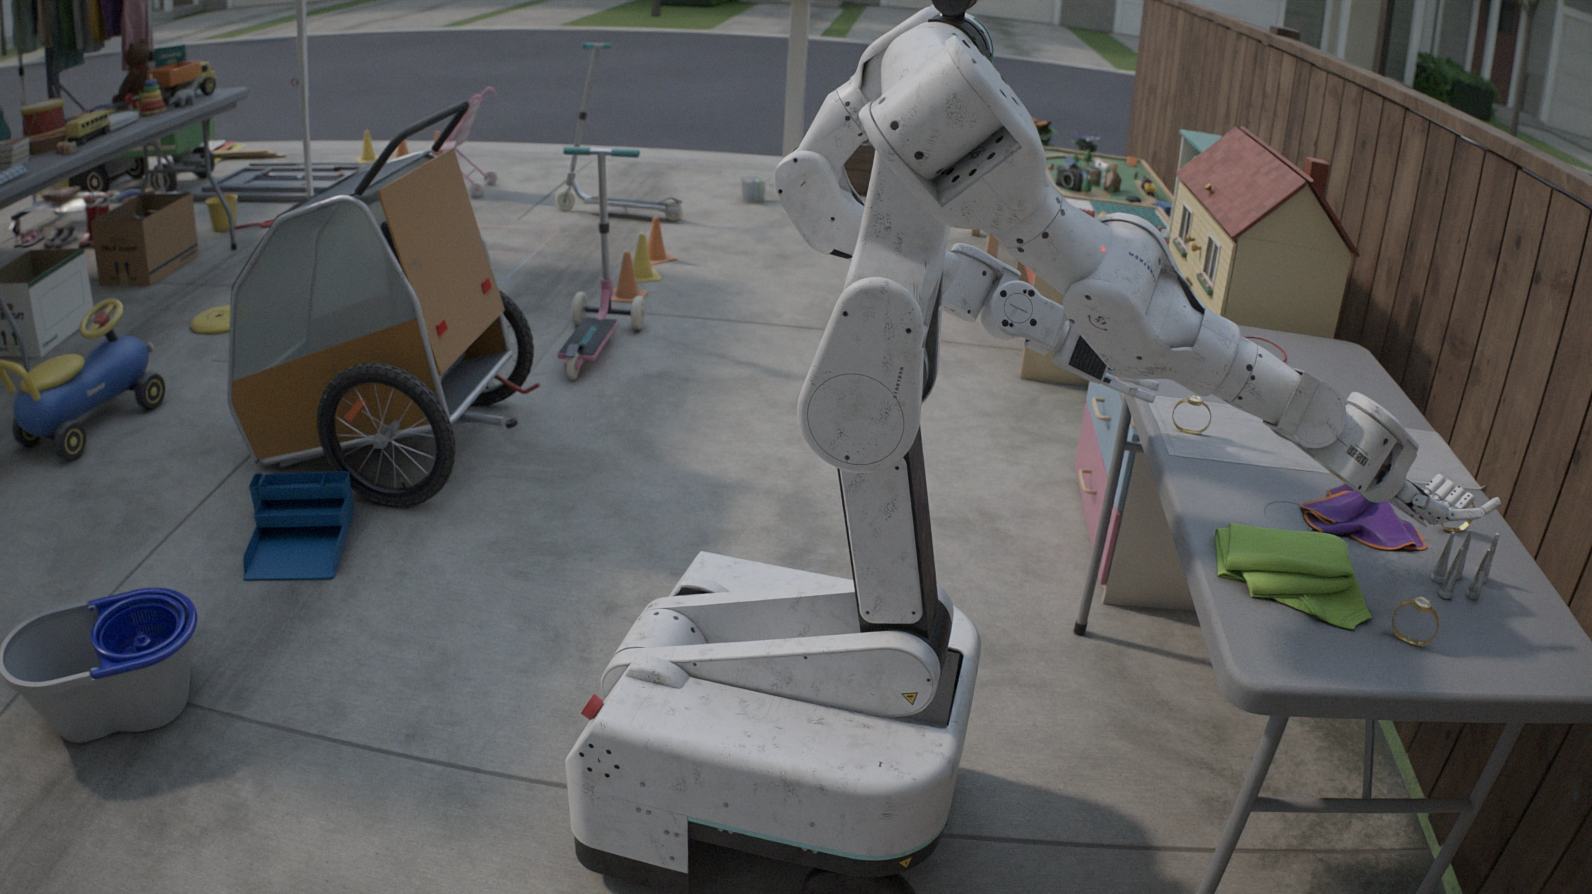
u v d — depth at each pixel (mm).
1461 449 1969
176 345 3676
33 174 3123
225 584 2427
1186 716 2223
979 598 2591
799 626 1801
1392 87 2327
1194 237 2505
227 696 2081
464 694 2176
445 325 2743
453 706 2140
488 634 2359
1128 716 2223
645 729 1583
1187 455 1644
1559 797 1431
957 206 1117
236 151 6304
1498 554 1417
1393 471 1187
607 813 1659
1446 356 2063
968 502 2988
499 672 2249
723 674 1684
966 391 3630
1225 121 3870
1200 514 1486
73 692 1805
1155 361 1179
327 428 2708
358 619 2363
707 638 1861
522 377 3282
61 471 2823
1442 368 2080
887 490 1520
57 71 4624
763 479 3040
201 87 4290
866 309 1357
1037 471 3166
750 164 6289
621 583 2567
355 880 1709
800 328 4038
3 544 2460
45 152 3440
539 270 4476
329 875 1709
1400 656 1198
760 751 1557
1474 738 1761
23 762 1801
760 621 1816
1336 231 2139
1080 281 1145
